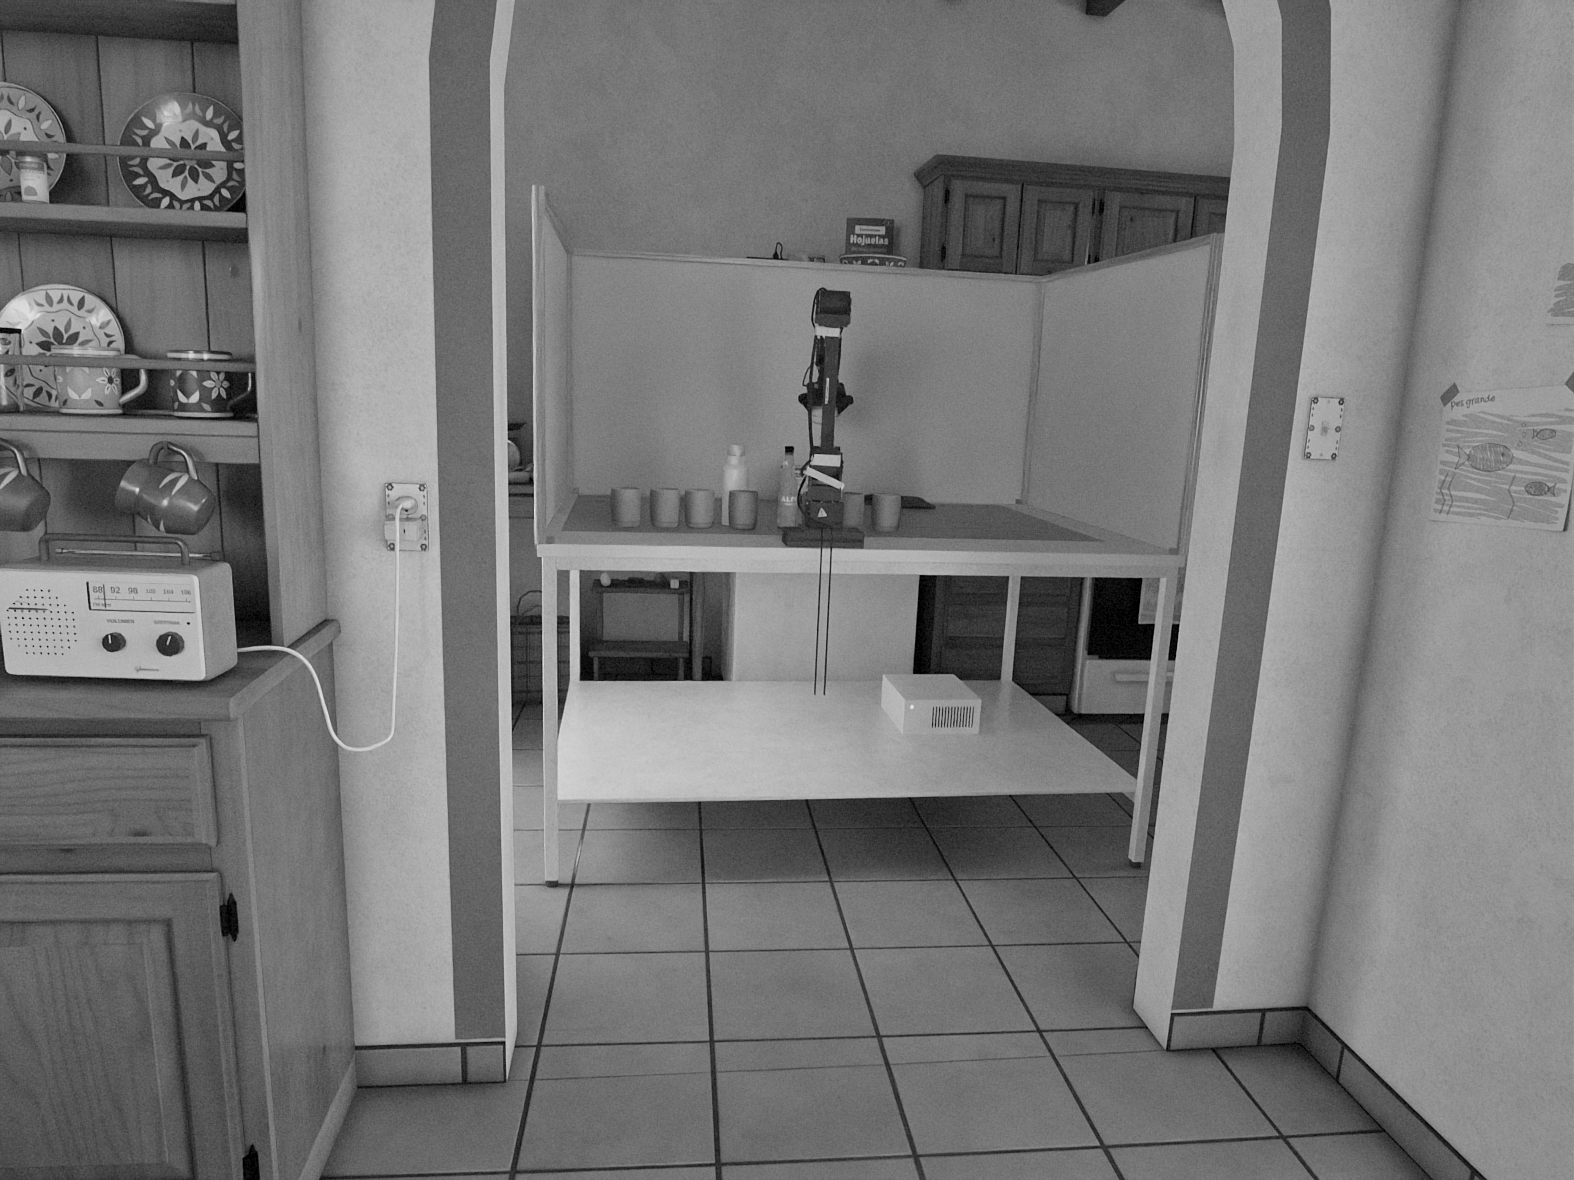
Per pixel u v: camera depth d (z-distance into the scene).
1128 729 4.148
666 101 4.169
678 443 3.619
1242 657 1.937
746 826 3.089
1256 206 1.818
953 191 4.061
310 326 1.591
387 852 1.806
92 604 1.287
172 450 1.407
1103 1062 2.050
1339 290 1.817
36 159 1.400
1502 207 1.648
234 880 1.362
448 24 1.554
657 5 4.092
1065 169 4.078
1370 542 1.924
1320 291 1.813
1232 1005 2.096
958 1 4.230
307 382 1.582
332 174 1.576
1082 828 3.172
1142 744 2.861
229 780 1.334
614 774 2.838
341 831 1.773
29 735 1.285
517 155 4.140
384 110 1.568
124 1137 1.395
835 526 2.589
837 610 3.938
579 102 4.129
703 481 3.659
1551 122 1.554
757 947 2.424
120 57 1.490
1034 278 3.669
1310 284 1.807
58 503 1.603
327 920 1.699
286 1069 1.508
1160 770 3.700
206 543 1.644
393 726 1.665
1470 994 1.692
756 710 3.450
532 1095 1.887
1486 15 1.680
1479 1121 1.665
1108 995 2.284
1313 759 2.003
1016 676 4.197
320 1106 1.666
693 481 3.654
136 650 1.297
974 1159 1.774
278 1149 1.475
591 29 4.079
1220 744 1.969
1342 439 1.875
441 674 1.755
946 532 2.967
